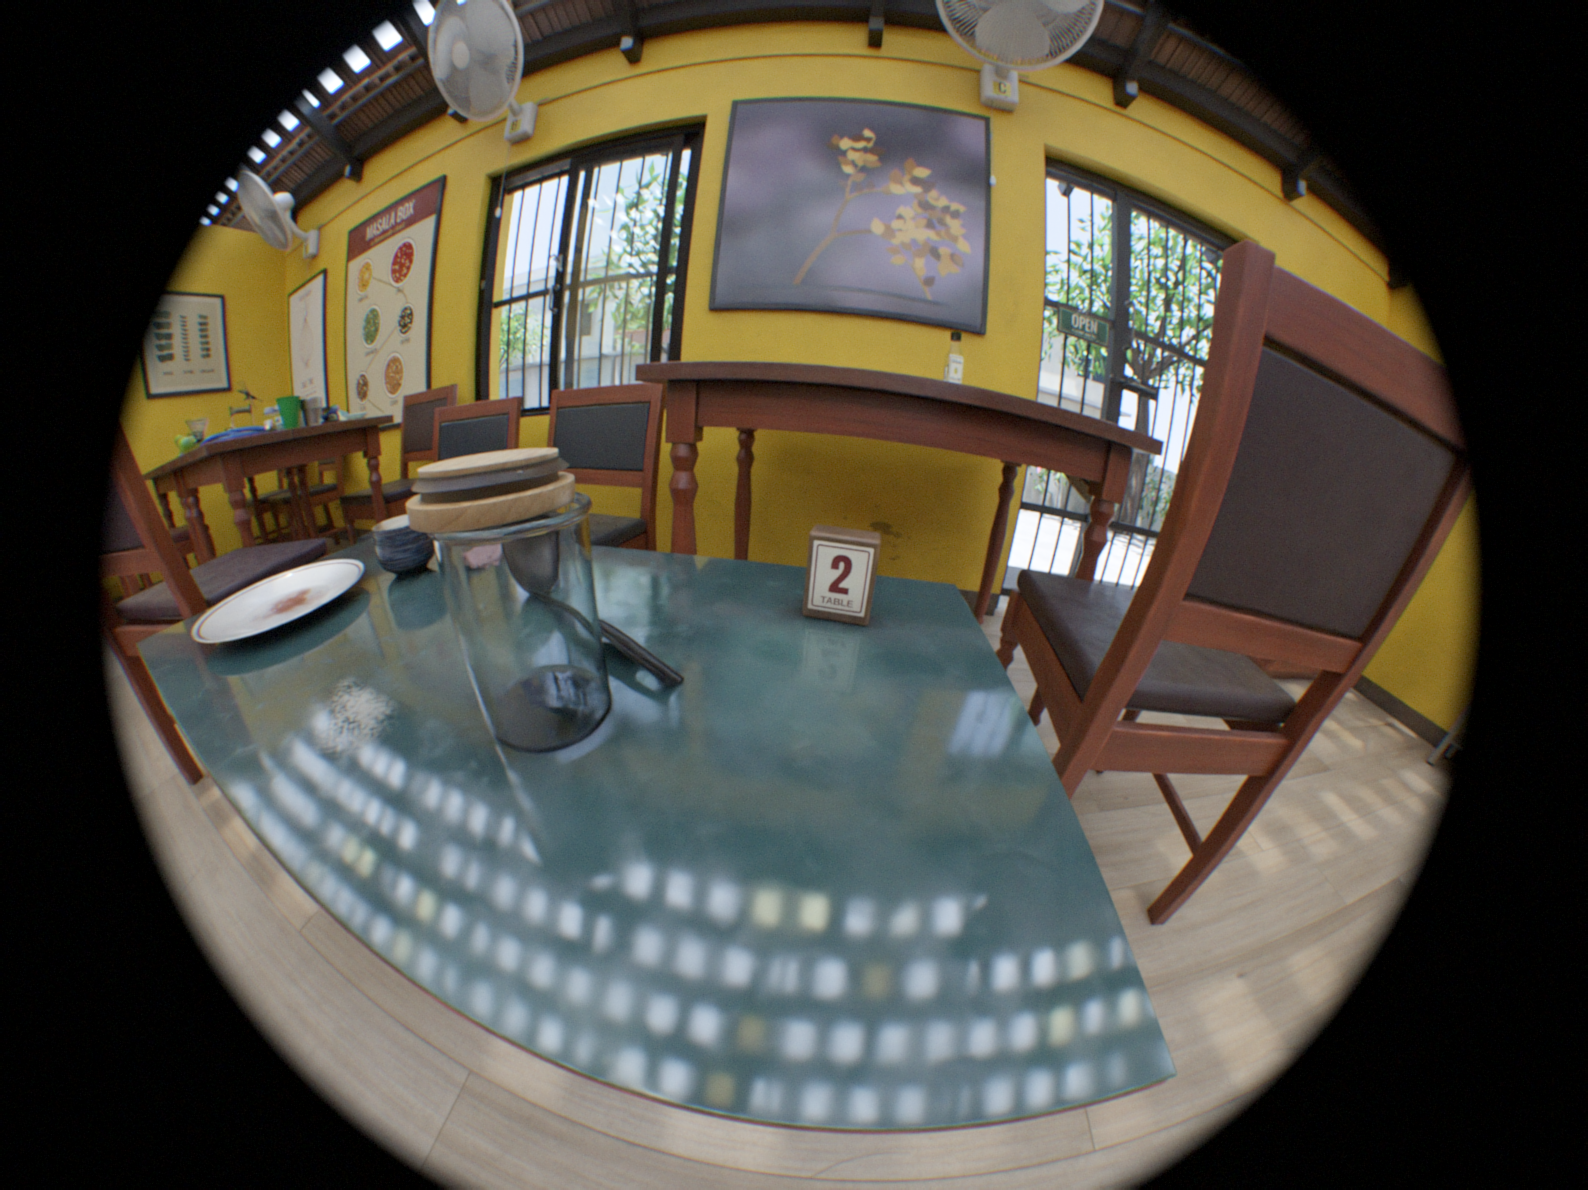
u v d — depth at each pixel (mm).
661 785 224
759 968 129
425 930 104
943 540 1500
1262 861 431
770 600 473
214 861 230
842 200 1040
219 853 246
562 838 176
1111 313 1129
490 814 176
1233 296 149
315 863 103
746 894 165
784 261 1160
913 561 1546
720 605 452
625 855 175
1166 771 350
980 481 1397
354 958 257
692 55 791
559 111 898
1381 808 389
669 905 154
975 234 1027
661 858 178
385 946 89
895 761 257
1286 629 236
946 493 1433
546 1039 83
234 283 840
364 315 1283
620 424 1086
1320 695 249
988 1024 99
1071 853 176
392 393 1461
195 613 267
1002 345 1195
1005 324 1162
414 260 1168
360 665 259
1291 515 199
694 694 309
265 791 119
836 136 926
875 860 186
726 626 411
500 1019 83
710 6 629
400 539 410
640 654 340
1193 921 383
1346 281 614
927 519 1479
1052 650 513
